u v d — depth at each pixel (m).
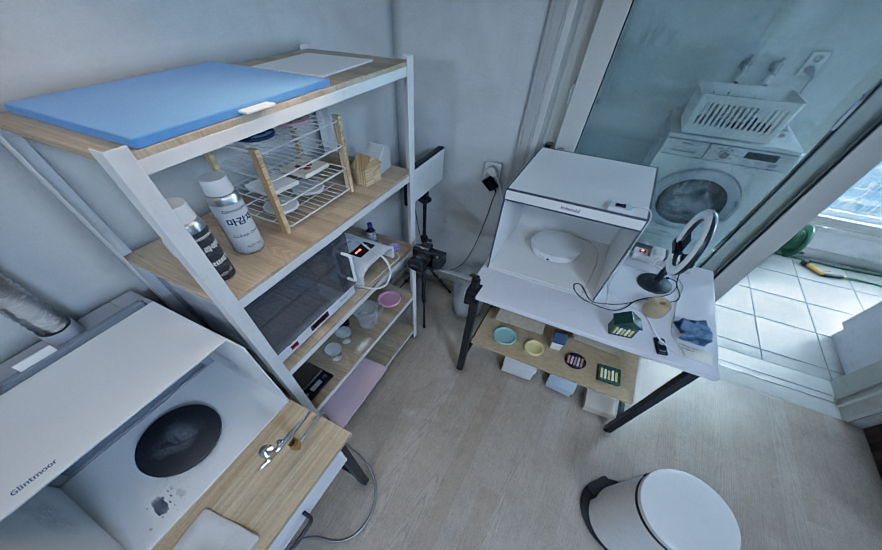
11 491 0.498
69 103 0.536
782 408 1.647
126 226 0.777
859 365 1.735
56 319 0.662
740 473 1.435
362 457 1.416
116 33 0.634
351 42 1.126
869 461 1.473
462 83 1.296
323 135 1.163
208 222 0.883
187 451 0.809
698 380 1.755
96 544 0.639
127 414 0.585
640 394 1.695
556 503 1.350
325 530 1.281
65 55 0.590
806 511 1.336
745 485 1.402
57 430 0.564
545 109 1.230
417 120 1.493
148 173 0.462
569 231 1.493
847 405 1.613
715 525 0.965
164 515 0.731
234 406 0.911
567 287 1.254
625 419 1.407
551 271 1.319
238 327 0.730
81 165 0.667
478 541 1.260
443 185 1.682
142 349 0.682
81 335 0.693
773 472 1.438
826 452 1.499
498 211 1.644
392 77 0.828
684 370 1.027
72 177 0.663
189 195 0.872
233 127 0.538
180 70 0.702
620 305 1.198
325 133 1.167
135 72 0.680
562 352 1.542
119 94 0.573
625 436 1.544
